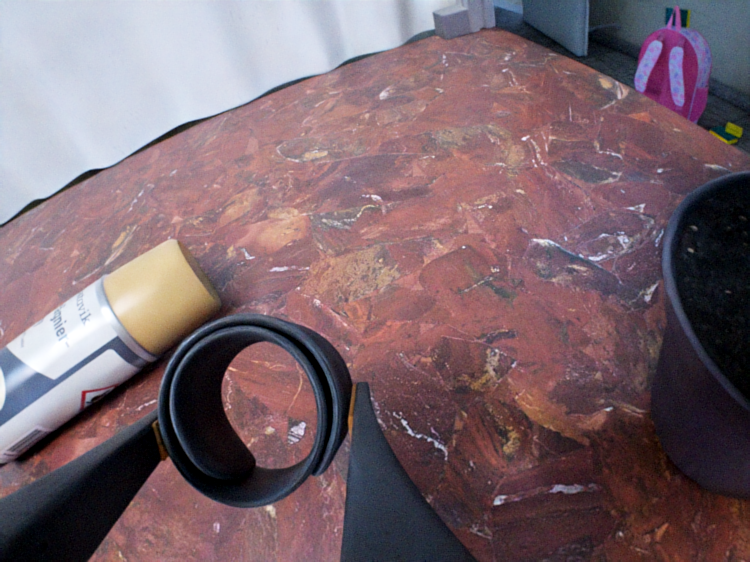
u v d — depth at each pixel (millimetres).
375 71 515
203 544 181
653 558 134
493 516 163
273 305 278
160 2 443
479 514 165
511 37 499
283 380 236
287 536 177
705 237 124
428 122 391
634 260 230
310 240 314
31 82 457
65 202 513
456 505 170
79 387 223
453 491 175
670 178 266
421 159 351
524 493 166
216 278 313
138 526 193
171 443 95
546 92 382
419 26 581
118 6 443
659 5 1806
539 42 2542
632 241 239
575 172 294
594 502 156
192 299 243
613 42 2253
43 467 231
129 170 514
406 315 246
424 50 529
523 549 151
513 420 189
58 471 69
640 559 136
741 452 102
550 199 281
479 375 209
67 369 216
